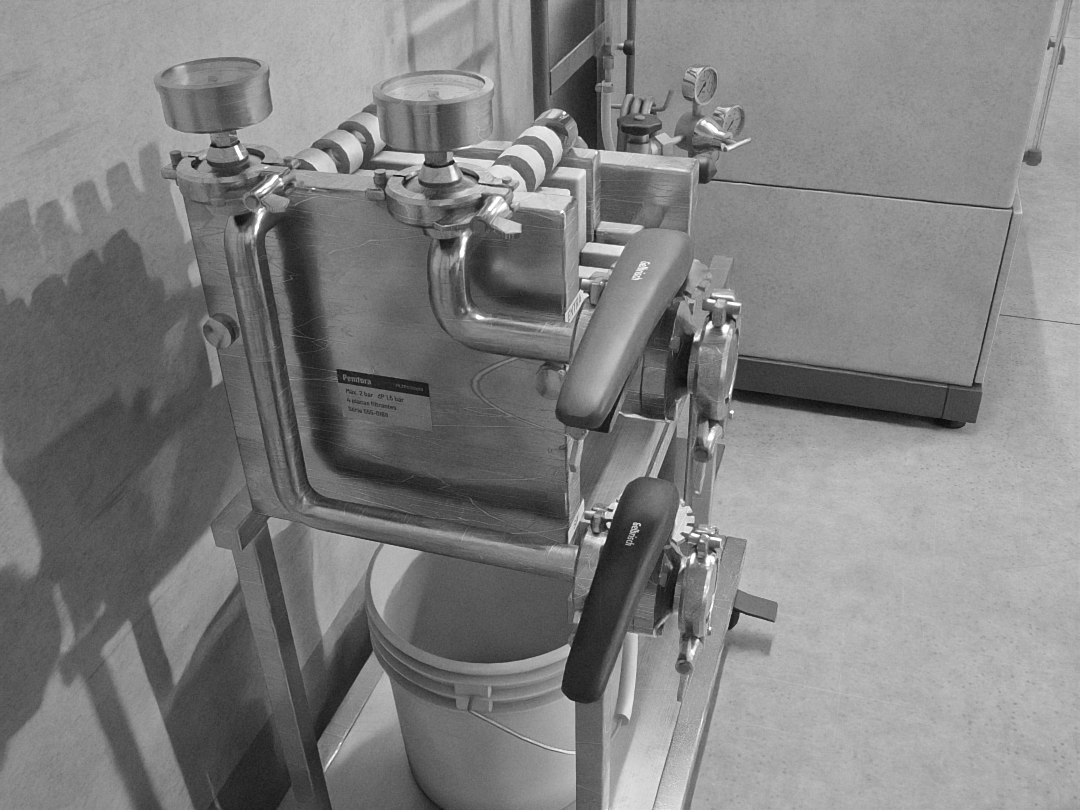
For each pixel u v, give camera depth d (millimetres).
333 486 801
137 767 975
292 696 971
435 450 749
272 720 1221
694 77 1413
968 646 1487
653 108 1582
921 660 1468
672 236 571
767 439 1925
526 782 1063
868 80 1648
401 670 997
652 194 896
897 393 1913
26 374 769
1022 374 2091
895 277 1807
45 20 733
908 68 1619
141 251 874
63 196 778
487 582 1221
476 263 655
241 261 658
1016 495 1770
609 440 923
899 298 1825
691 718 1220
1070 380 2069
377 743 1201
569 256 640
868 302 1847
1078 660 1458
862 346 1896
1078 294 2372
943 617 1537
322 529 769
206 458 1013
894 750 1341
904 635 1509
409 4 1283
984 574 1611
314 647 1300
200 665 1056
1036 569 1617
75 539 848
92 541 869
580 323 597
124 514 904
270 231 691
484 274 658
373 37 1207
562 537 756
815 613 1551
